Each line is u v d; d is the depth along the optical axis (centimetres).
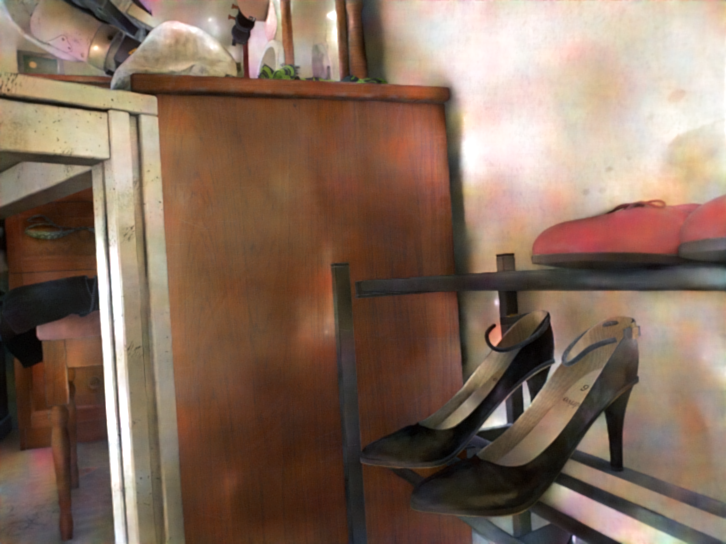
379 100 91.6
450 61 97.6
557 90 73.8
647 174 61.6
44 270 200.9
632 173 63.5
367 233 90.8
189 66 85.6
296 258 87.2
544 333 69.4
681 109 57.3
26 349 149.0
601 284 34.2
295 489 86.3
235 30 231.5
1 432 213.8
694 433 58.1
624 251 30.8
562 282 37.3
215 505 82.7
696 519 58.4
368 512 89.8
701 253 23.5
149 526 48.3
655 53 59.8
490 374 72.6
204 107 83.5
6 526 133.7
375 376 90.7
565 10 71.6
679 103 57.5
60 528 123.8
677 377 59.6
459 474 51.7
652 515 47.8
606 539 44.1
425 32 105.1
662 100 59.3
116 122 48.0
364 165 90.9
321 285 88.3
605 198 67.4
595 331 60.6
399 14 114.5
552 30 74.0
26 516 139.1
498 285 44.1
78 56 106.6
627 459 66.5
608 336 60.6
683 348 58.8
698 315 57.0
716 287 27.5
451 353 94.9
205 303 82.9
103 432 207.6
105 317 49.7
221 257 83.8
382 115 92.1
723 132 53.4
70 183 56.9
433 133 94.8
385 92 90.4
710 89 54.3
